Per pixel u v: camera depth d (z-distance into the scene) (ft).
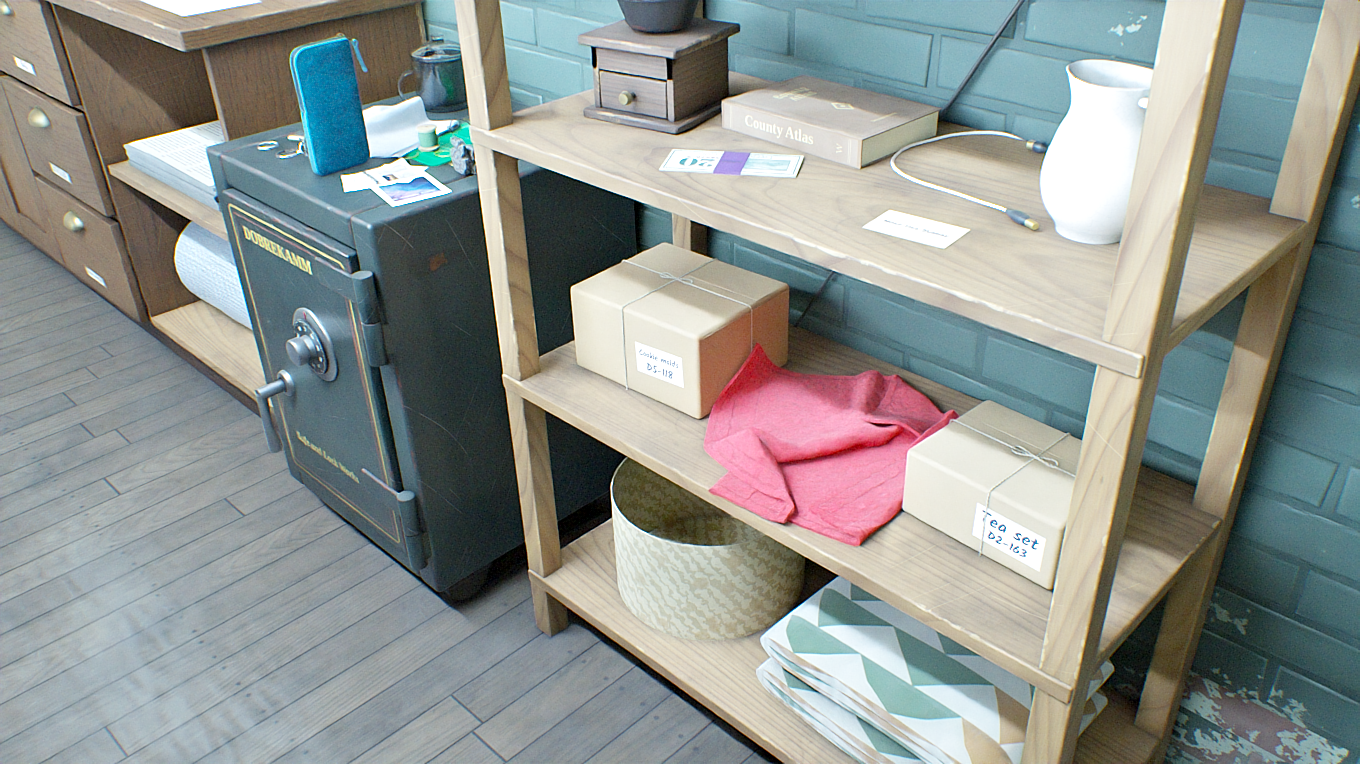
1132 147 3.270
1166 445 4.422
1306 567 4.215
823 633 4.821
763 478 4.382
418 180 5.357
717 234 5.814
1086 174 3.319
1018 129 4.339
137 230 8.400
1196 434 4.311
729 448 4.544
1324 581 4.173
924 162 4.133
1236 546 4.385
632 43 4.397
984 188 3.895
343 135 5.448
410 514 5.667
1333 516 4.063
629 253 6.164
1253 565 4.365
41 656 6.051
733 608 5.326
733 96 4.778
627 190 4.080
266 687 5.811
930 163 4.123
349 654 6.001
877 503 4.288
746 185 3.981
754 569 5.244
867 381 5.038
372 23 6.670
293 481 7.391
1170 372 4.287
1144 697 4.807
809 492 4.394
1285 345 3.933
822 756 4.803
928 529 4.198
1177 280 2.829
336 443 6.110
